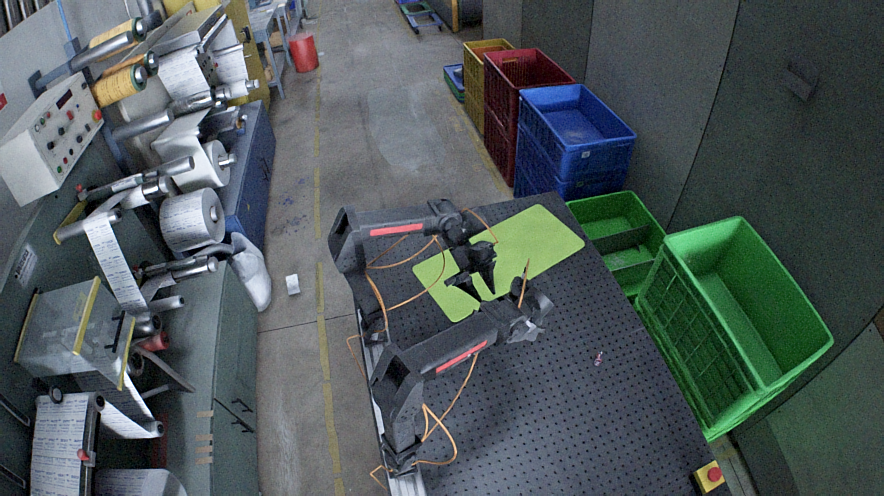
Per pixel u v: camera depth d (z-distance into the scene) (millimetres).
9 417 576
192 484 1135
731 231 1342
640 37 1702
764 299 1228
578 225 1511
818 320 970
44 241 909
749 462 1395
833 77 780
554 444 991
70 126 981
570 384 1094
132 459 1094
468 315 1278
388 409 654
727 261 1410
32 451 600
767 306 1216
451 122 3492
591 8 2019
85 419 695
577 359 1145
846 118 778
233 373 1631
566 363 1140
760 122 1161
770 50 1005
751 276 1285
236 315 1832
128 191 1164
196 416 1317
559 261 1398
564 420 1031
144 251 1563
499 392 1097
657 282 1342
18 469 527
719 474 789
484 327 724
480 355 1179
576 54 2347
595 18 2017
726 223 1290
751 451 1387
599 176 2013
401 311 1300
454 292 1334
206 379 1426
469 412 1063
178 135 1723
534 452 973
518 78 2872
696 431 948
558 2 2349
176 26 1937
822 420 981
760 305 1252
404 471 903
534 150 2232
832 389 946
